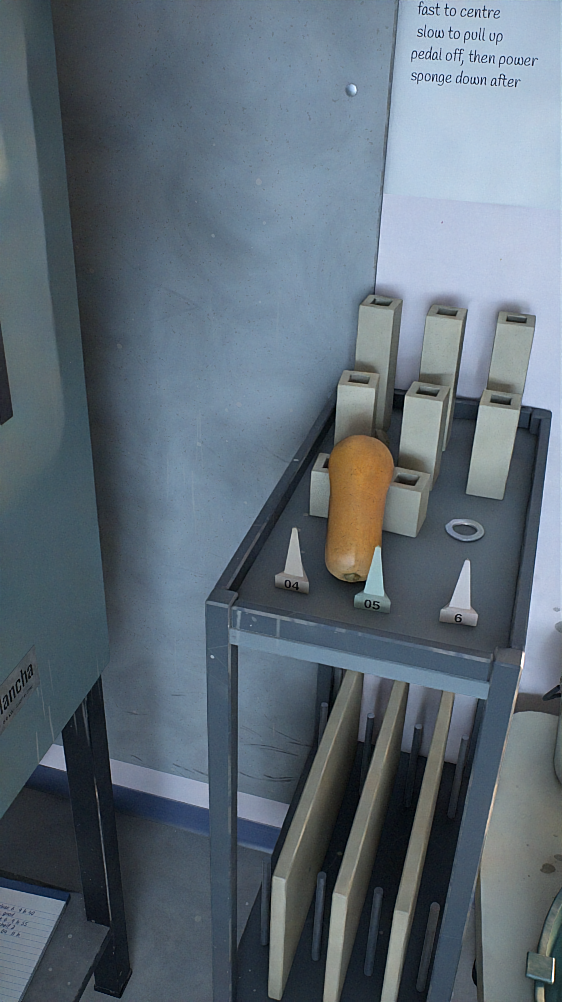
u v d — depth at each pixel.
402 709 1.225
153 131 1.024
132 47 0.985
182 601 1.362
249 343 1.120
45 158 0.762
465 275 1.018
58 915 1.294
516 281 1.005
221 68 0.970
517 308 1.019
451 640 0.741
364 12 0.905
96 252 1.118
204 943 1.460
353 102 0.949
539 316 1.017
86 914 1.294
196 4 0.945
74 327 0.861
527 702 1.289
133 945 1.454
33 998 1.205
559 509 1.127
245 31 0.945
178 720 1.495
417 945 1.123
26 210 0.475
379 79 0.931
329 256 1.037
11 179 0.458
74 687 1.003
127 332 1.161
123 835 1.630
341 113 0.958
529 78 0.902
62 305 0.832
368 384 0.915
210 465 1.226
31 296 0.494
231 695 0.788
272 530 0.870
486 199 0.969
